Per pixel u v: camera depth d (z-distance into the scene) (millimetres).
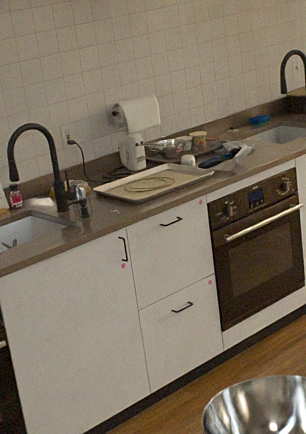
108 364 3297
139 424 3457
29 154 3651
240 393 1598
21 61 3549
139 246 3309
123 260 3247
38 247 3023
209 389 3653
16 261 2910
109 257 3212
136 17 3935
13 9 3484
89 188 3663
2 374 2948
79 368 3198
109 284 3234
